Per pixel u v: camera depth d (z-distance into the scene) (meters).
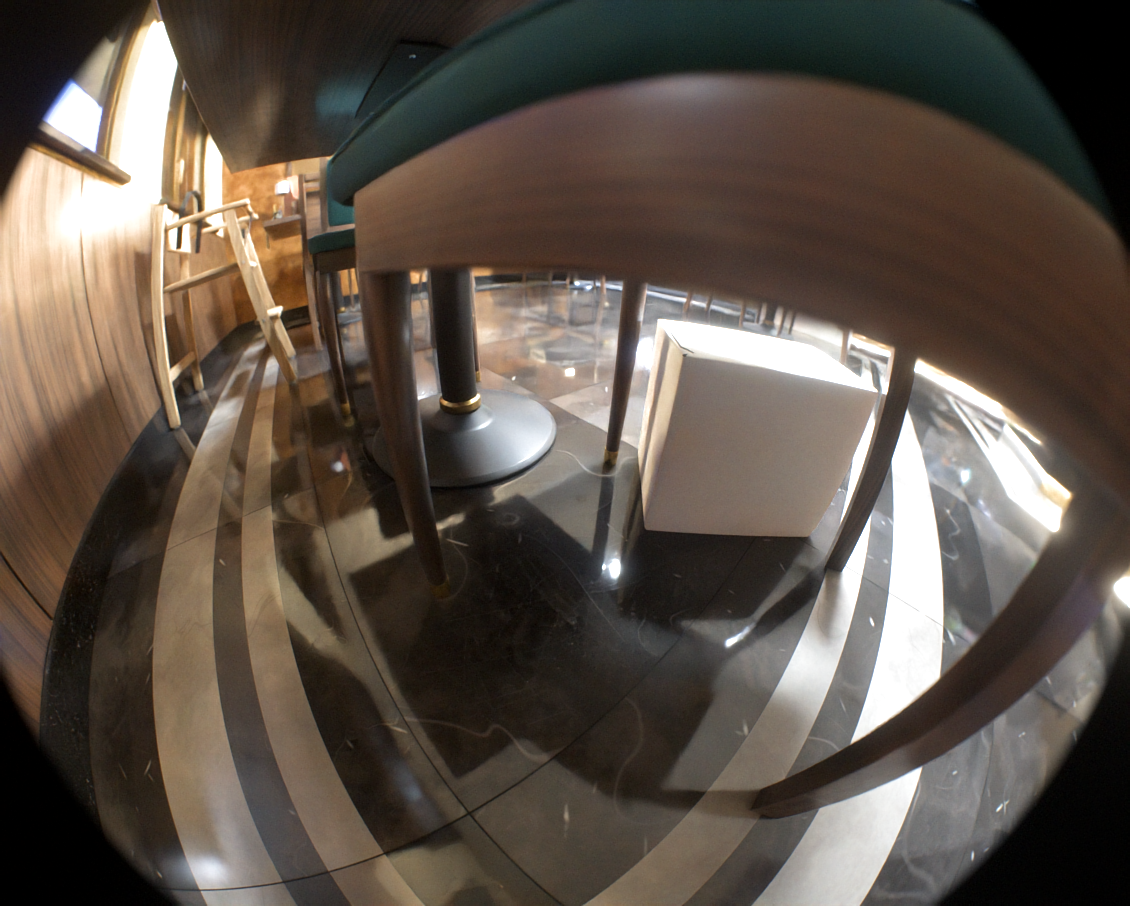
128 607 0.207
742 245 0.055
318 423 0.766
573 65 0.051
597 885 0.110
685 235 0.062
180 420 0.770
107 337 0.328
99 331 0.287
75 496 0.179
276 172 1.677
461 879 0.109
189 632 0.240
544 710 0.276
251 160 0.397
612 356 1.254
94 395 0.279
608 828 0.164
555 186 0.076
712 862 0.114
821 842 0.089
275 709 0.212
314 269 0.625
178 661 0.196
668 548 0.473
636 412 0.854
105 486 0.291
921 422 0.936
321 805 0.139
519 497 0.567
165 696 0.144
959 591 0.286
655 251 0.068
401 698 0.269
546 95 0.063
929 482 0.578
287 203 1.286
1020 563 0.248
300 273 2.307
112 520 0.290
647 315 2.085
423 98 0.080
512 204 0.087
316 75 0.215
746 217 0.052
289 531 0.449
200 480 0.519
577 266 0.083
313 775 0.165
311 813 0.126
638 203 0.065
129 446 0.425
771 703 0.254
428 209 0.111
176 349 0.820
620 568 0.443
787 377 0.350
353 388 0.963
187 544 0.366
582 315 1.949
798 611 0.355
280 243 2.044
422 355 1.237
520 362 1.161
